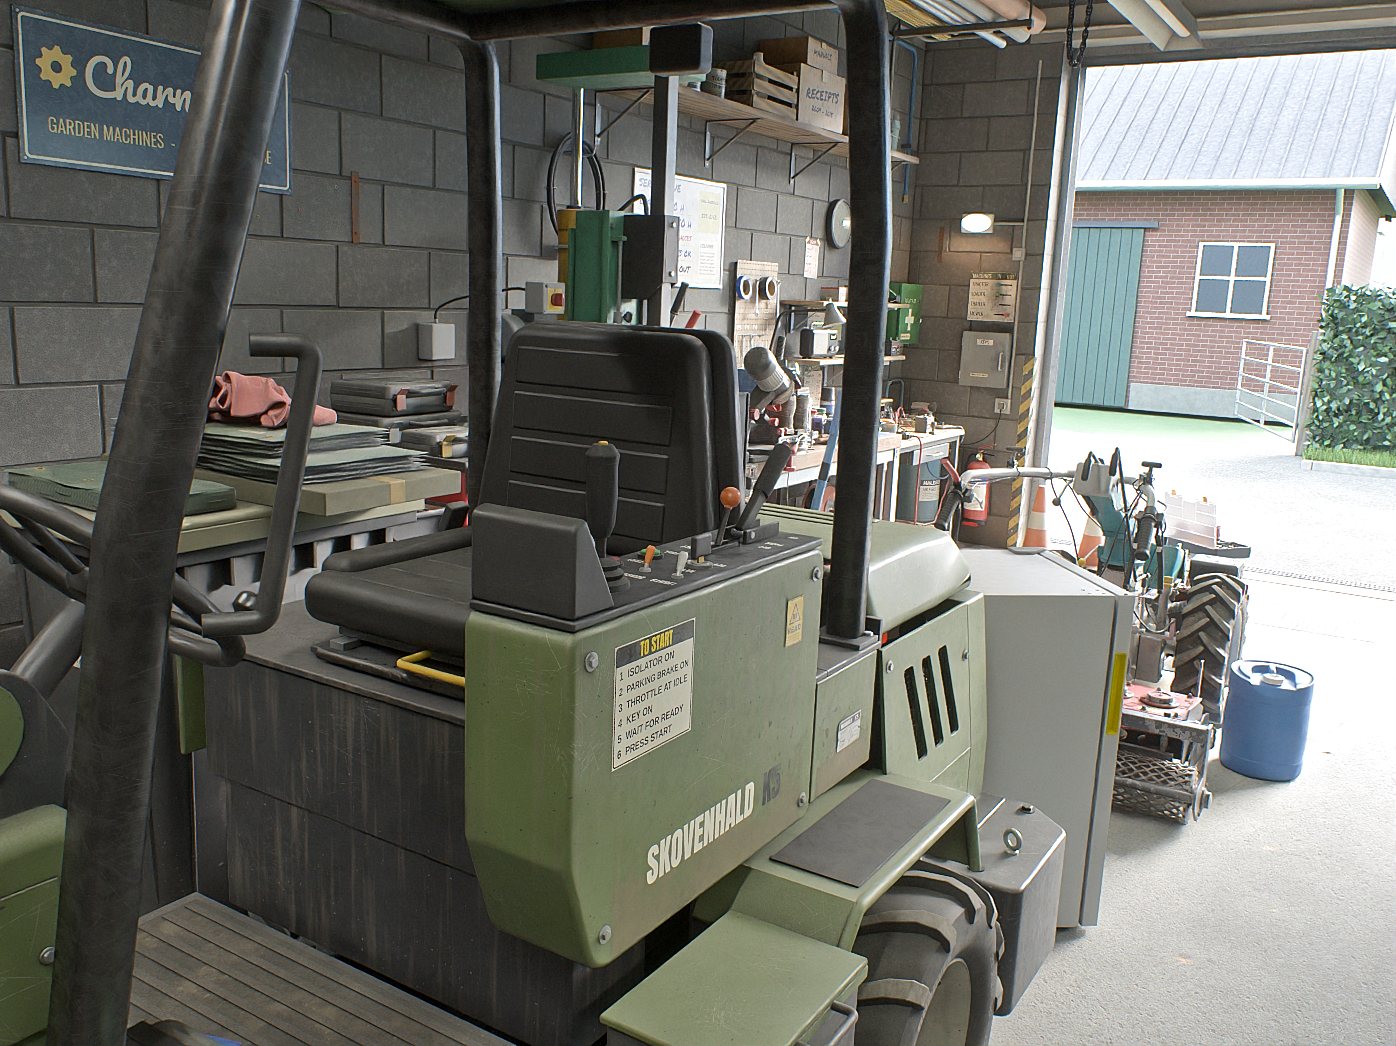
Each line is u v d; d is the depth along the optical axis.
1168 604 4.787
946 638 2.329
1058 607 2.727
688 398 1.917
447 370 4.170
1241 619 4.403
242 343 3.449
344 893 1.797
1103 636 2.758
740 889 1.727
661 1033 1.391
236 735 1.881
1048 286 7.194
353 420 3.546
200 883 2.503
